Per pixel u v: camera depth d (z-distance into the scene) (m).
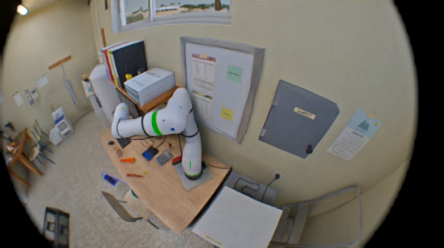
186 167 0.781
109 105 1.319
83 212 0.750
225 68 0.607
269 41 0.436
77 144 1.663
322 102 0.358
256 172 0.878
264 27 0.417
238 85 0.612
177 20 0.738
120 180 1.302
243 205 0.560
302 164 0.589
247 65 0.535
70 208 0.680
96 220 0.754
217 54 0.592
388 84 0.140
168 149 1.135
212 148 1.045
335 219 0.401
